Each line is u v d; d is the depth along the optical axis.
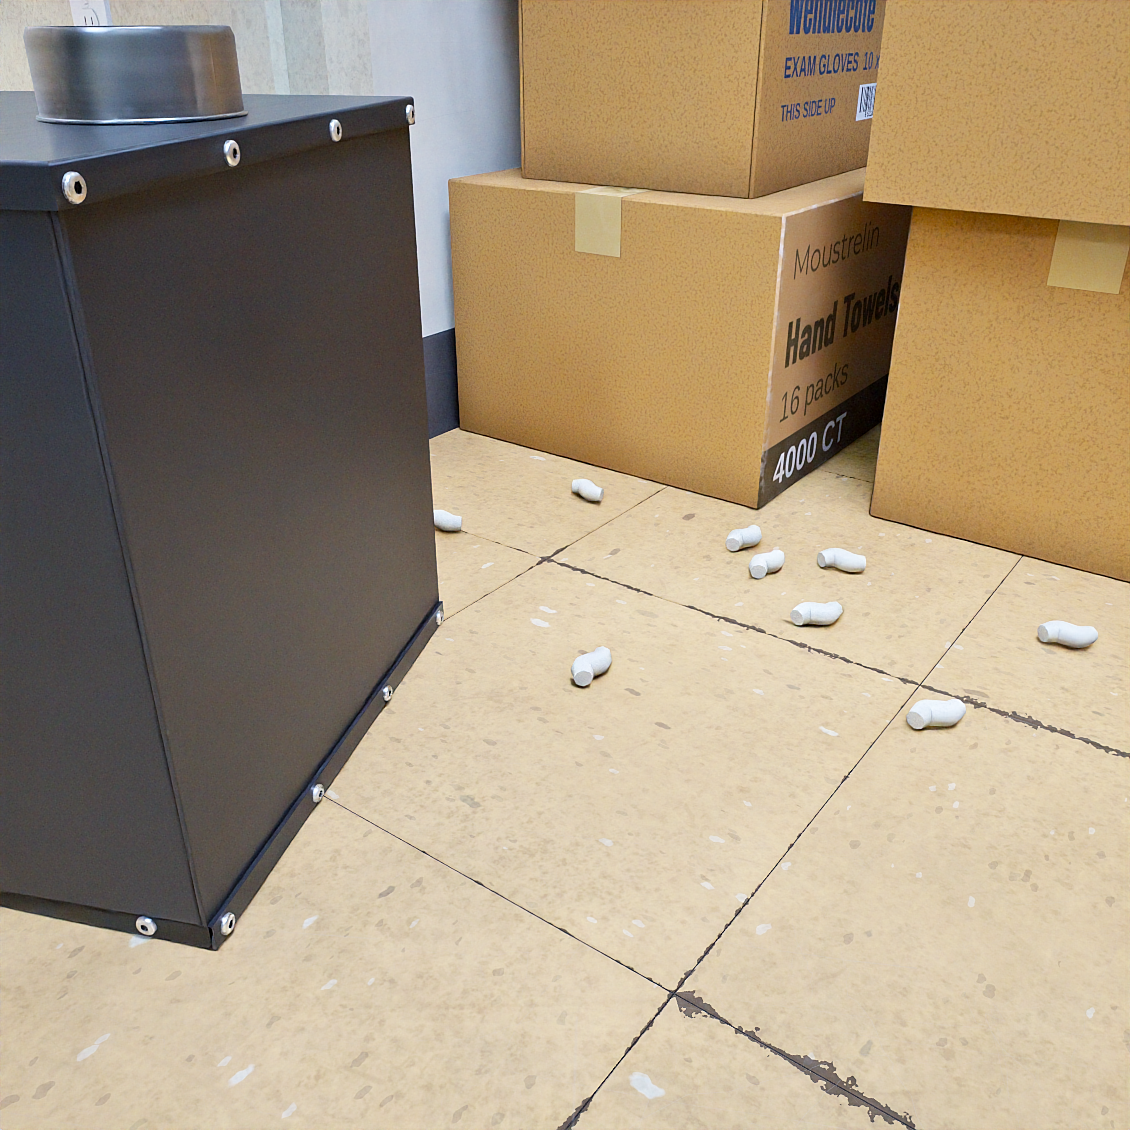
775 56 0.855
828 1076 0.436
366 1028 0.457
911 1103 0.425
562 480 0.998
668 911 0.517
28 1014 0.464
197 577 0.449
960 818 0.576
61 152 0.357
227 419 0.459
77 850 0.486
